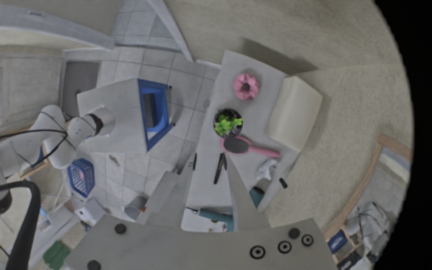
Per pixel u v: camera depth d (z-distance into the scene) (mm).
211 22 380
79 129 493
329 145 236
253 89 351
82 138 511
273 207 422
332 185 183
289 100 288
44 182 1559
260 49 443
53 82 1446
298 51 293
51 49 1125
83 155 1781
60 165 399
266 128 386
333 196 165
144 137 701
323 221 161
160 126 1128
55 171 1810
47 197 1621
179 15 385
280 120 313
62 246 1629
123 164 1614
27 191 1081
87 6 728
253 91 349
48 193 1649
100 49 1216
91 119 567
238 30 370
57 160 387
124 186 1722
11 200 147
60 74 1505
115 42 1226
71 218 2453
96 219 1869
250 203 73
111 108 695
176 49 1124
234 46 530
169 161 1447
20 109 1018
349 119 161
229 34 429
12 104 870
